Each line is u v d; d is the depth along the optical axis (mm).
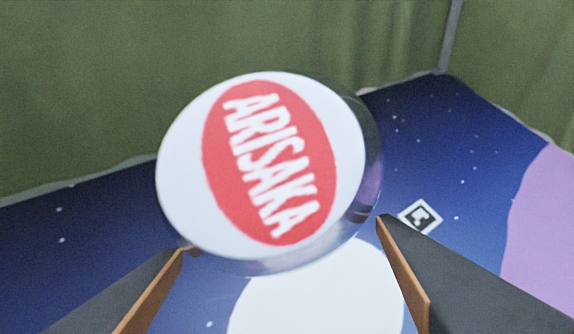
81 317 72
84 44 419
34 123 419
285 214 56
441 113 809
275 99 59
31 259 387
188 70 520
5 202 523
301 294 419
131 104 486
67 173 469
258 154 56
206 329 370
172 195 50
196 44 505
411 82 898
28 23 371
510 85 855
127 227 439
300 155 59
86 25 412
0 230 405
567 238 582
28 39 377
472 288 82
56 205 442
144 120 505
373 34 757
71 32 403
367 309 422
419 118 774
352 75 754
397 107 790
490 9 834
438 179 630
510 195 637
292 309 404
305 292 422
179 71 509
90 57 430
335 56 704
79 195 460
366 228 514
